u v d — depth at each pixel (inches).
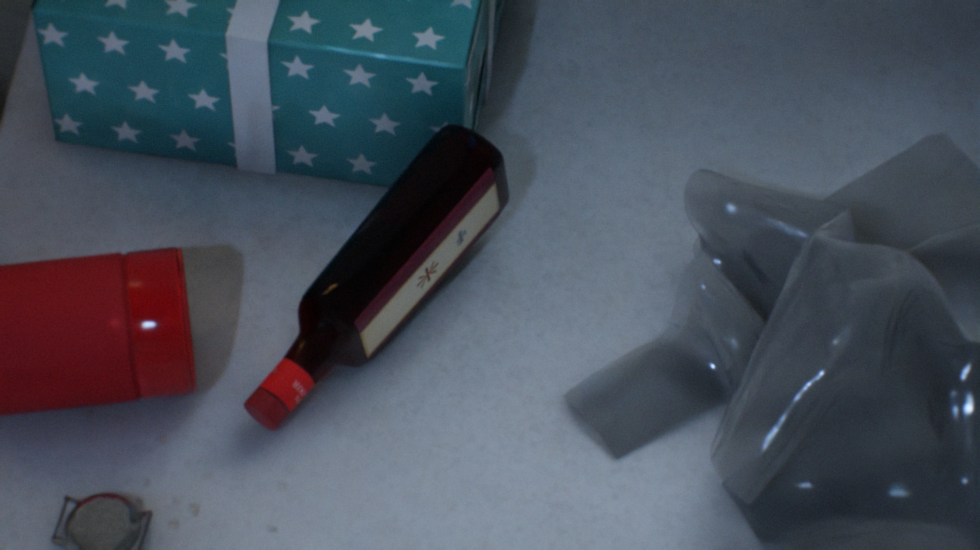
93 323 40.10
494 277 44.43
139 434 41.76
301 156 45.48
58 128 45.98
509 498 41.10
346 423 42.06
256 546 40.27
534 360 43.15
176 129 45.42
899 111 47.69
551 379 42.87
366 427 42.02
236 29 43.09
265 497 40.95
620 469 41.58
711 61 48.48
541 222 45.39
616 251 44.96
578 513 40.93
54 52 44.17
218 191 45.66
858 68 48.48
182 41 43.35
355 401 42.39
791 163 46.64
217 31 43.09
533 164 46.40
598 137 46.94
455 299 44.05
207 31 43.09
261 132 45.04
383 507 40.89
